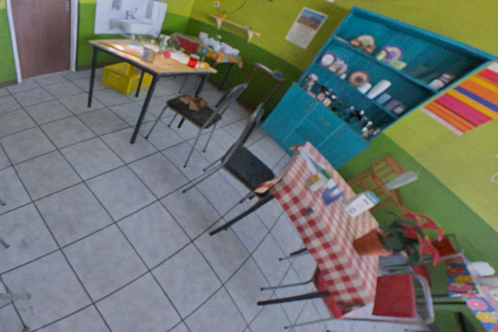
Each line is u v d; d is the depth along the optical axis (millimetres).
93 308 1010
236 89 832
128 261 1146
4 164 1575
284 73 1376
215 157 1601
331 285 386
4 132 1792
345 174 1099
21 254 1191
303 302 802
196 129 1821
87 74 2468
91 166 1541
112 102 2047
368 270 276
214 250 1141
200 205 1332
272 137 1822
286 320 771
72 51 2256
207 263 1098
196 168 1525
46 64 2330
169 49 1359
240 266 1058
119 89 2175
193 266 1098
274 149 1720
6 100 2113
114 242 1215
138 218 1296
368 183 834
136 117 1895
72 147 1656
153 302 1004
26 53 2083
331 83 881
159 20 1959
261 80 1750
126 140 1700
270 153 1673
